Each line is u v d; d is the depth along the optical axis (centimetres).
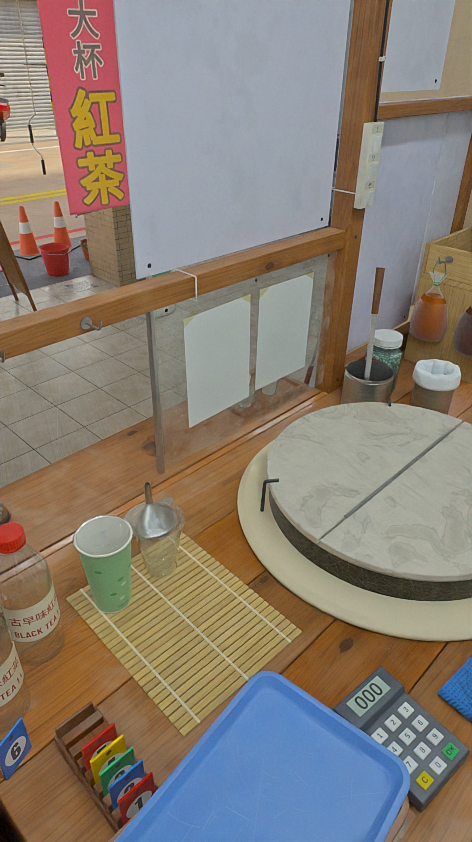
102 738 74.6
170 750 80.6
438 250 162.9
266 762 65.7
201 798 62.4
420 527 105.5
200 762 65.3
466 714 84.6
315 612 100.9
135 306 104.5
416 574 96.2
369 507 109.9
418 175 166.5
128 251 484.1
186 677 89.7
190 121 103.1
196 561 110.0
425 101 147.1
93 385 348.5
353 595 101.5
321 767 65.3
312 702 70.0
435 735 80.1
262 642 95.2
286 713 70.6
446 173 178.0
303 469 119.6
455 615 98.3
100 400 333.8
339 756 66.4
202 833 59.6
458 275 161.6
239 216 121.2
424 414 138.7
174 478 131.9
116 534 98.9
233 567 109.4
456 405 161.3
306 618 99.8
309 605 102.1
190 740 81.8
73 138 354.6
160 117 98.4
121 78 90.6
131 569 108.1
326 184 137.9
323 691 88.5
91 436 302.7
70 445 295.5
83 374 360.0
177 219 109.7
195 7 94.9
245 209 121.7
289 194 129.8
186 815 61.0
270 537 113.4
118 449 141.2
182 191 108.0
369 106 128.1
